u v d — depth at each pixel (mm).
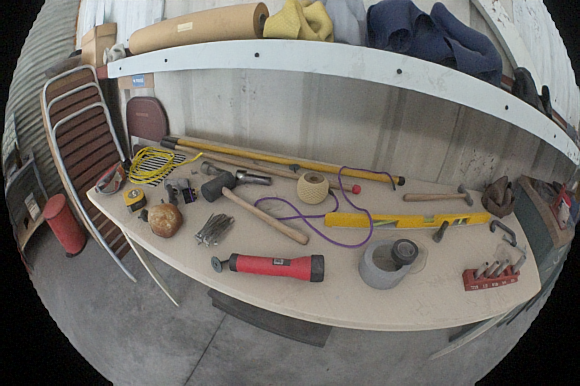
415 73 373
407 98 693
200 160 801
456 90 354
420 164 781
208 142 943
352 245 482
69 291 550
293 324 777
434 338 673
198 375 517
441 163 749
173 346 632
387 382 499
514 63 409
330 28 429
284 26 411
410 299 337
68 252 801
